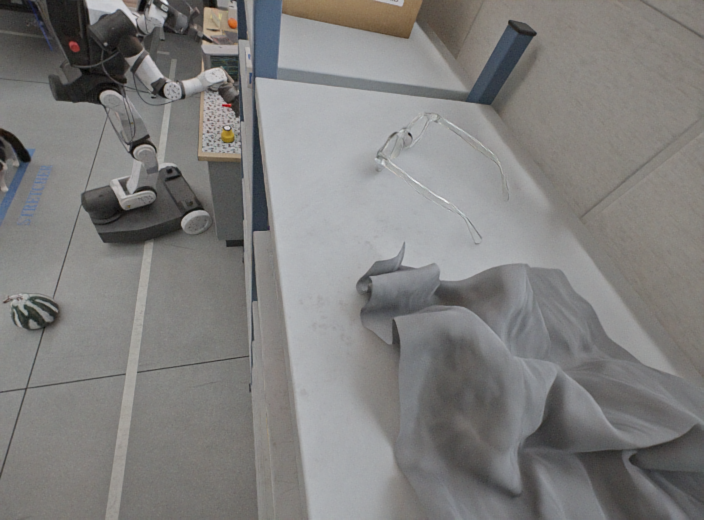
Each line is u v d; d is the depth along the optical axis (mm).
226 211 2071
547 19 497
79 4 1245
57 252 2070
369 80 518
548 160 506
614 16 411
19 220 2131
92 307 1932
